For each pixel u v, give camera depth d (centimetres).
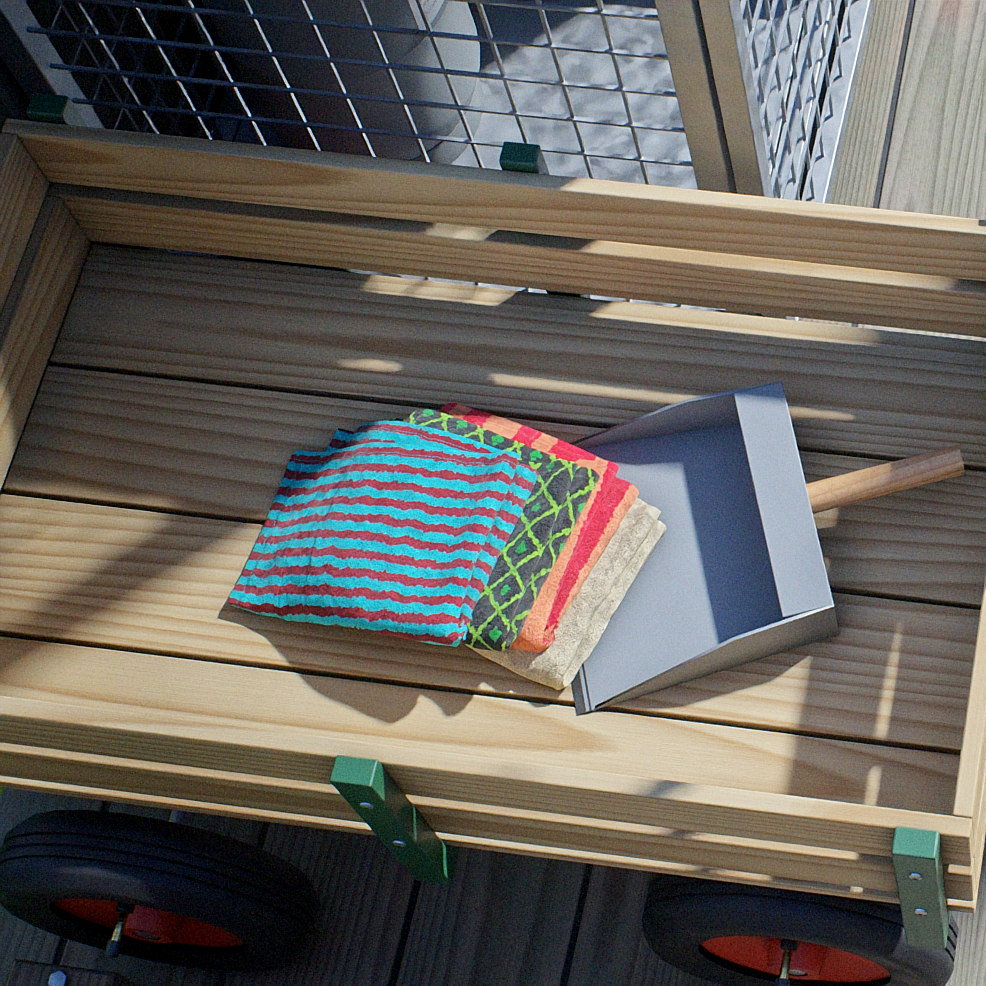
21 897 176.4
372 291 188.2
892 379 183.2
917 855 145.0
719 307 183.4
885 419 181.5
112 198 181.8
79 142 173.9
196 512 179.3
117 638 174.2
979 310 178.0
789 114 201.5
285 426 182.4
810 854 155.4
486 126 227.0
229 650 173.5
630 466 179.7
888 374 183.4
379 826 156.7
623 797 149.0
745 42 173.6
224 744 150.8
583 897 196.4
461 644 173.3
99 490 180.2
